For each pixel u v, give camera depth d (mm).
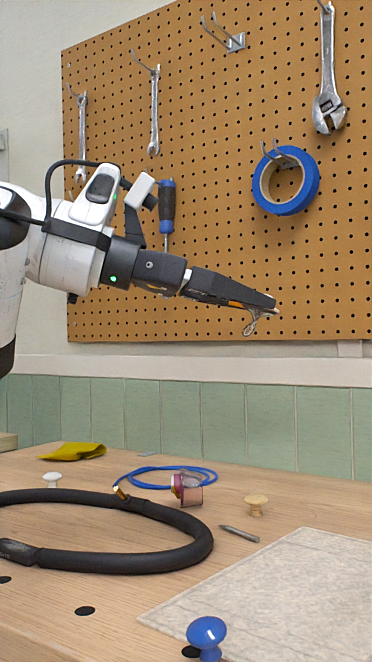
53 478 928
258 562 624
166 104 1152
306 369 1003
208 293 557
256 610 518
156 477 1003
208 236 1098
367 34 917
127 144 1213
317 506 821
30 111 1429
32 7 1419
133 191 581
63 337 1370
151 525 757
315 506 821
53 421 1388
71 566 613
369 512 789
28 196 564
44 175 1402
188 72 1120
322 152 963
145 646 467
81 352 1335
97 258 562
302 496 871
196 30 1108
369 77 916
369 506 815
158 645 468
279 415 1038
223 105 1074
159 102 1162
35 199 565
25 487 957
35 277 567
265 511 804
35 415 1426
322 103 936
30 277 572
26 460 1160
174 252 1145
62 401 1369
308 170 939
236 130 1059
